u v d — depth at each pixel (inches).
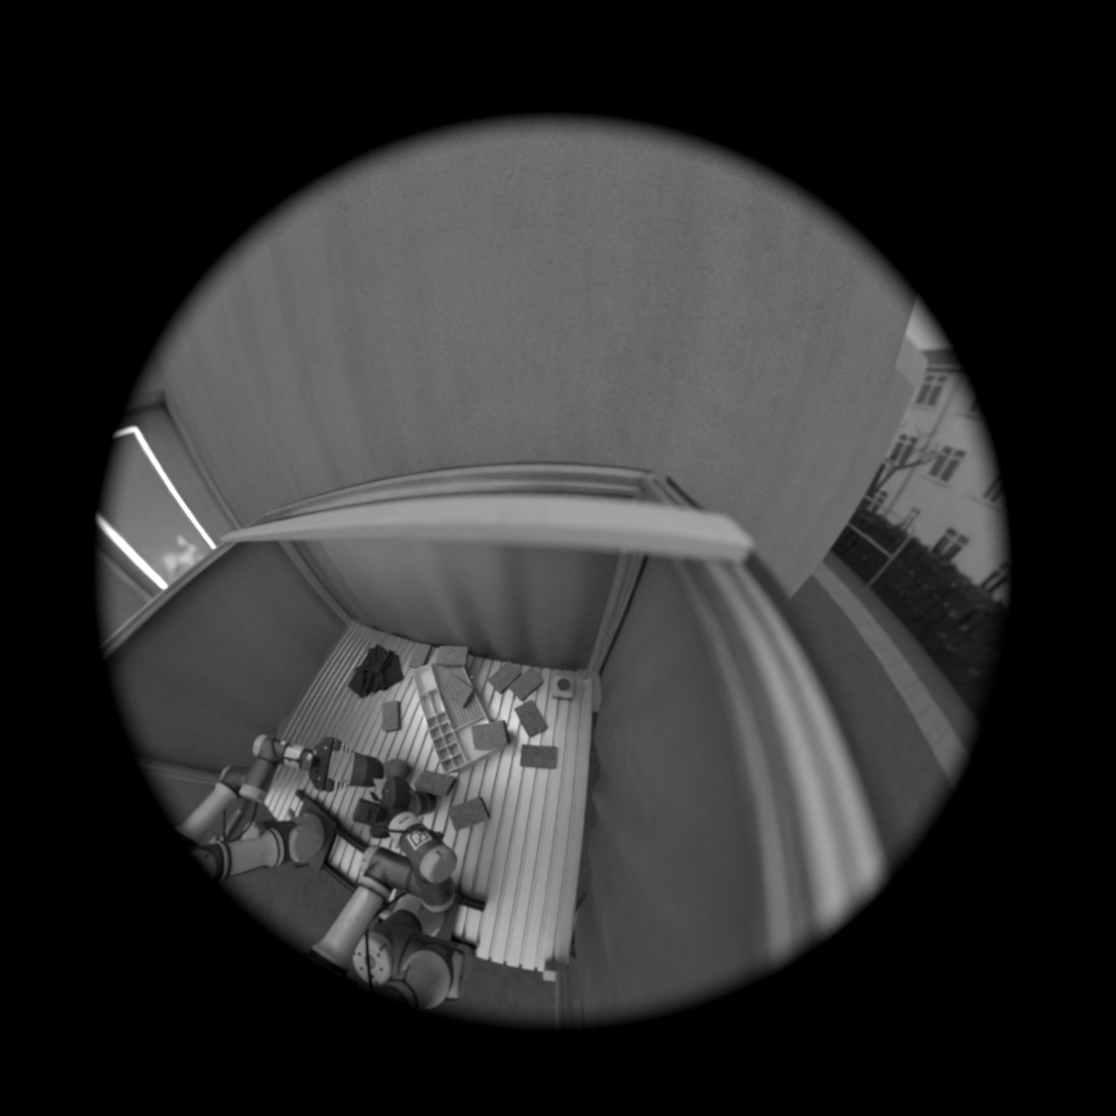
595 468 10.10
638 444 10.41
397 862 4.93
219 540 17.90
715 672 5.34
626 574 13.96
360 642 29.83
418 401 9.62
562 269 4.47
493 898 6.82
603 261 3.95
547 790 16.78
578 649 25.27
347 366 7.25
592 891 7.14
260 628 14.75
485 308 6.02
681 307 4.86
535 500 4.93
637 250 3.24
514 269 4.51
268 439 9.87
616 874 5.65
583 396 9.12
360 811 6.24
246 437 9.00
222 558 9.51
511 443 11.38
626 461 11.22
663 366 7.24
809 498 9.12
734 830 2.12
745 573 3.74
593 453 11.23
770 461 8.74
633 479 9.47
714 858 2.02
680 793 4.72
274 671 16.00
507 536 4.47
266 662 14.91
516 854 10.83
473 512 4.52
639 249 3.18
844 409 4.45
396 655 28.54
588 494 12.15
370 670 24.71
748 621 2.78
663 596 10.00
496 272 4.60
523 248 3.67
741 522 12.05
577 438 10.77
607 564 15.62
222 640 8.90
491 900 6.62
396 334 6.48
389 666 27.12
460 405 9.89
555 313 6.19
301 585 22.49
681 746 5.66
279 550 18.25
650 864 3.63
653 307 5.23
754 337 4.60
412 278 4.21
